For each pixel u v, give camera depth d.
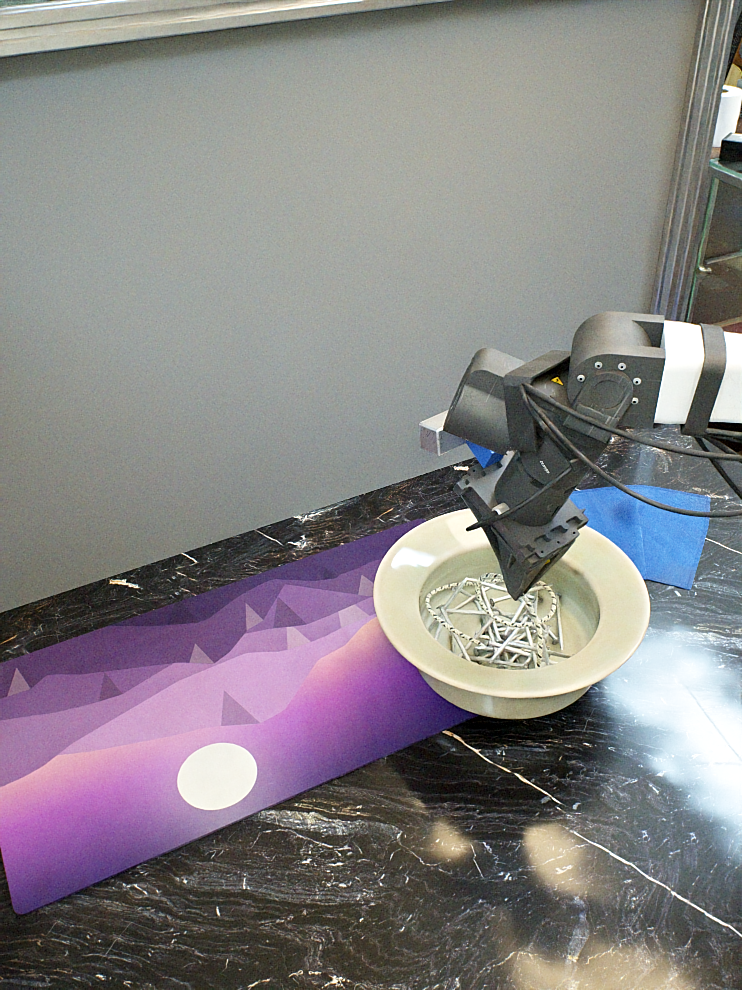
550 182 1.077
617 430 0.649
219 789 0.851
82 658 0.984
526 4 0.944
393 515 1.168
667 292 1.224
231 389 1.029
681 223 1.166
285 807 0.838
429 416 1.185
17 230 0.836
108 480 1.019
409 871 0.785
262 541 1.134
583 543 0.967
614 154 1.097
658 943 0.732
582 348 0.670
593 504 1.173
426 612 0.977
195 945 0.740
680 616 1.015
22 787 0.858
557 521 0.792
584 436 0.705
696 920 0.746
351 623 1.015
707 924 0.743
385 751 0.880
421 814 0.828
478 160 1.017
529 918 0.750
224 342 0.993
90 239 0.870
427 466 1.232
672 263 1.200
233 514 1.124
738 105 2.056
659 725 0.899
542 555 0.774
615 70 1.035
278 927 0.750
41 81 0.781
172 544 1.106
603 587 0.923
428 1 0.865
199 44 0.822
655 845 0.799
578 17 0.979
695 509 1.160
